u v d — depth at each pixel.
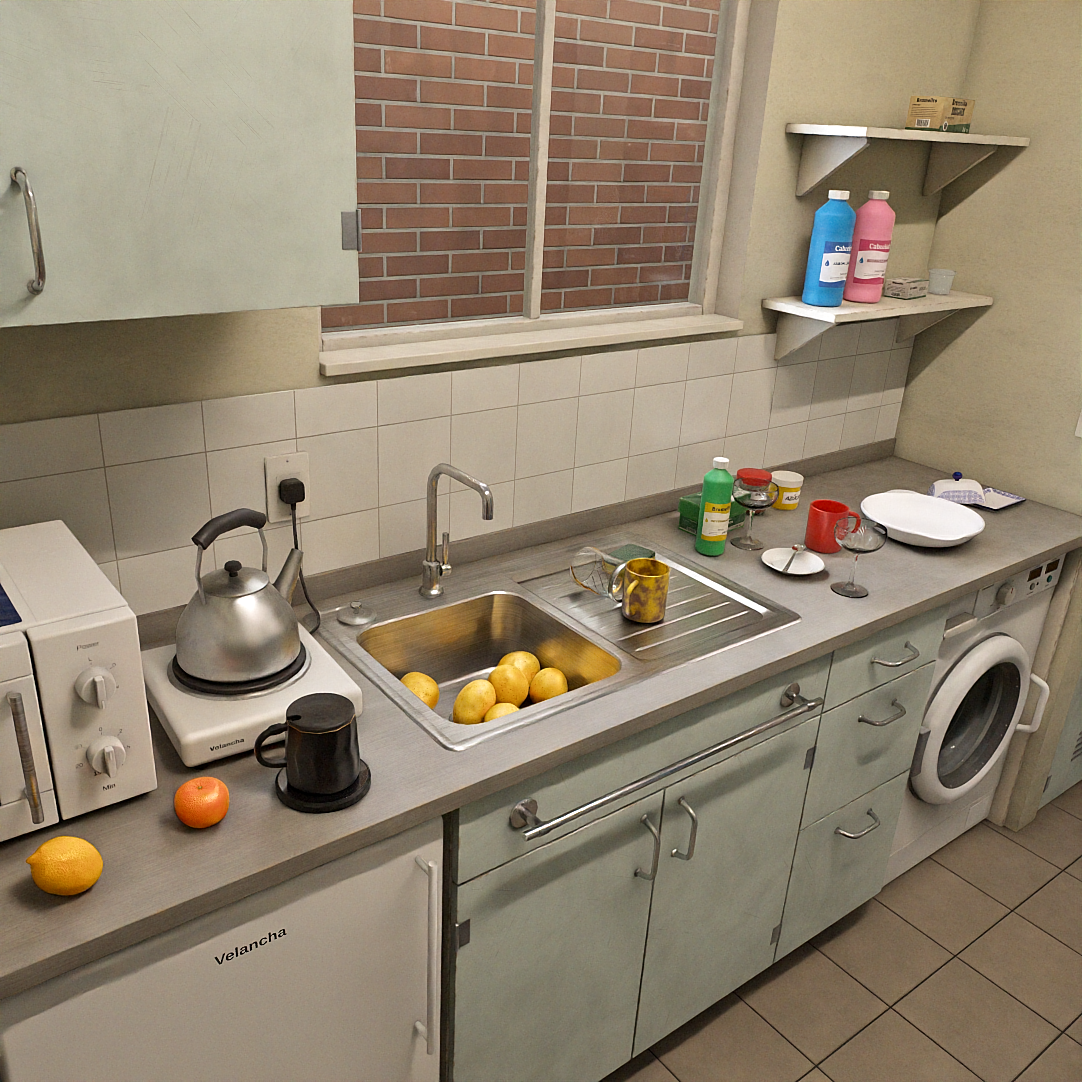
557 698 1.488
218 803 1.174
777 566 1.975
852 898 2.202
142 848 1.148
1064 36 2.180
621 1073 1.931
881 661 1.861
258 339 1.531
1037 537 2.213
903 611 1.845
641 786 1.466
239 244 1.146
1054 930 2.345
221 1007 1.188
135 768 1.195
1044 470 2.411
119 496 1.476
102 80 1.005
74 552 1.268
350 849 1.198
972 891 2.453
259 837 1.175
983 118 2.355
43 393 1.371
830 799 1.968
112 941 1.037
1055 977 2.212
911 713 2.057
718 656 1.637
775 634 1.720
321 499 1.688
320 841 1.174
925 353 2.598
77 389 1.396
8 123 0.969
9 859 1.120
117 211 1.055
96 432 1.424
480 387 1.810
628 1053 1.827
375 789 1.270
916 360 2.623
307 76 1.127
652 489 2.191
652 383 2.076
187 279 1.124
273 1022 1.250
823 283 2.117
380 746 1.356
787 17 1.962
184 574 1.583
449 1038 1.499
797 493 2.275
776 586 1.902
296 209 1.172
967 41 2.329
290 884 1.189
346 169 1.192
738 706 1.645
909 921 2.347
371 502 1.752
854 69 2.129
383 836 1.224
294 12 1.094
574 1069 1.729
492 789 1.317
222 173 1.107
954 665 2.249
